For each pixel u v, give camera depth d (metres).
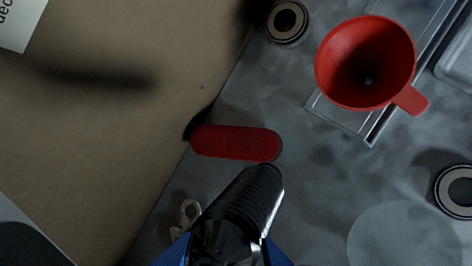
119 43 0.445
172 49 0.526
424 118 0.546
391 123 0.564
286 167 0.625
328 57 0.464
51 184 0.481
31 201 0.470
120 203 0.632
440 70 0.524
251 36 0.678
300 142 0.619
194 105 0.649
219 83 0.677
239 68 0.679
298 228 0.607
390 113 0.545
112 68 0.457
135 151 0.585
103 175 0.555
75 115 0.451
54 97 0.414
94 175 0.539
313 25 0.629
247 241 0.217
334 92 0.458
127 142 0.557
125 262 0.744
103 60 0.440
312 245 0.595
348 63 0.481
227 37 0.618
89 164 0.518
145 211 0.715
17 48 0.351
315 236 0.595
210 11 0.548
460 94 0.530
